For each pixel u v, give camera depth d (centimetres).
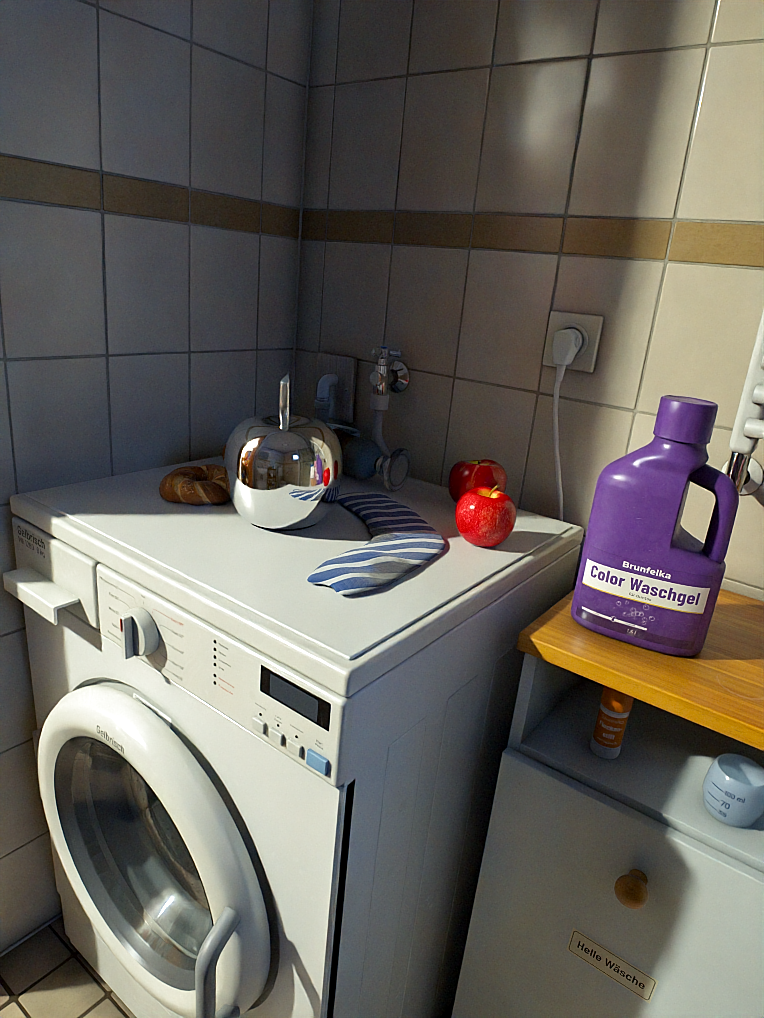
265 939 71.1
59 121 85.2
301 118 116.7
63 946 115.6
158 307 104.6
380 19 104.5
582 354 96.0
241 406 124.1
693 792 74.5
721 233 82.9
